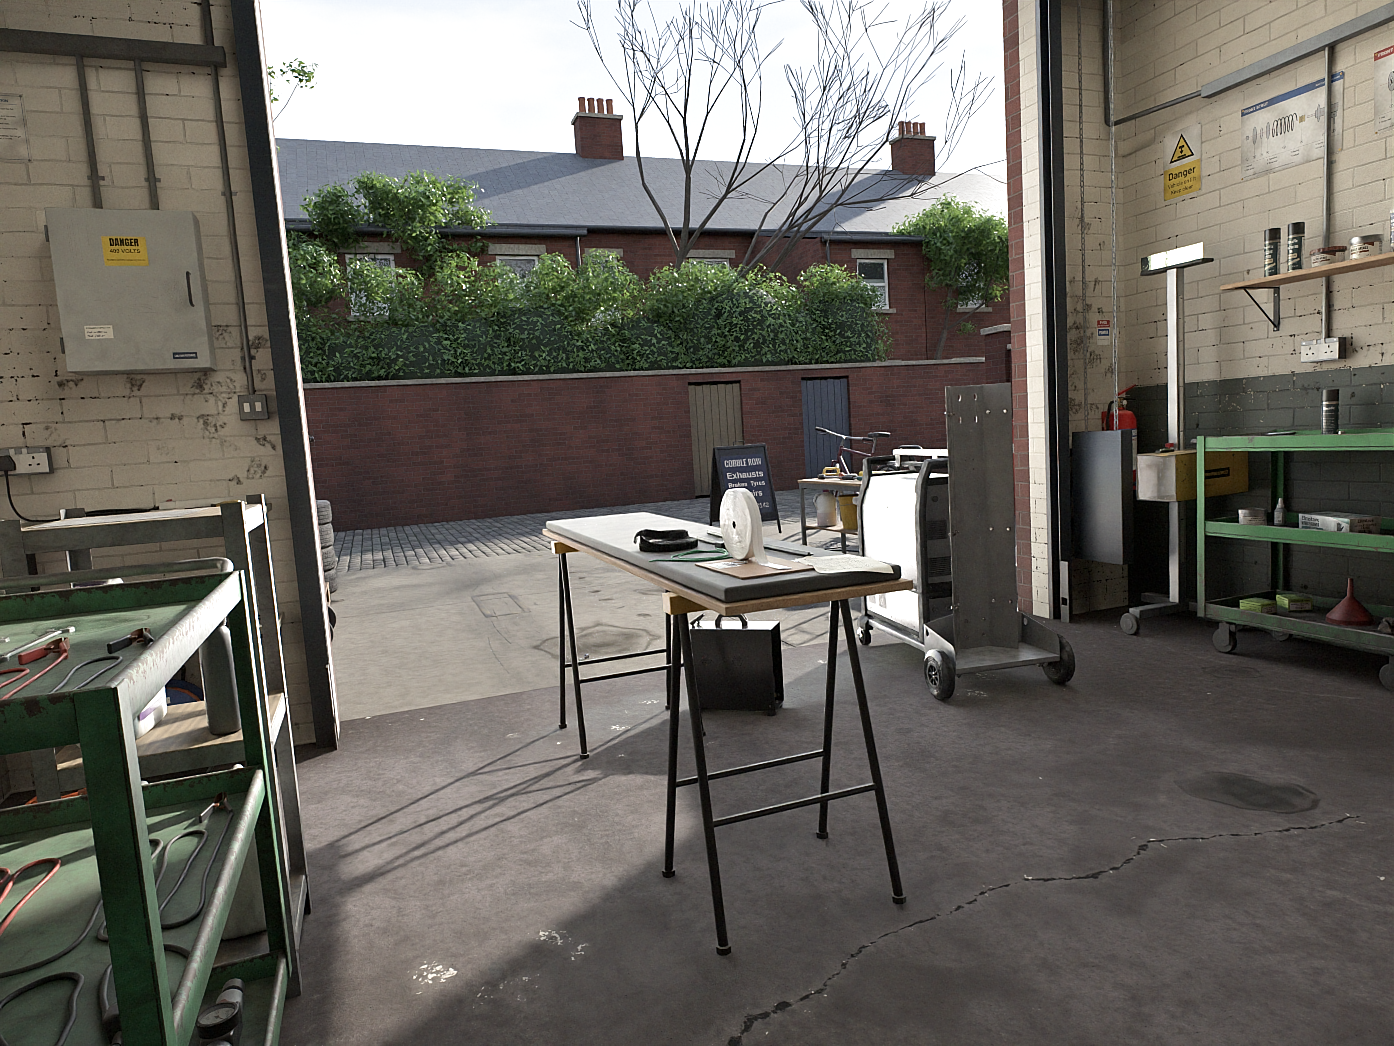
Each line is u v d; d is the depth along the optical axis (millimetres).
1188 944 1670
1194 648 3668
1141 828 2139
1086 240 4269
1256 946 1650
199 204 2935
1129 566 4514
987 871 1984
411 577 7243
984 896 1882
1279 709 2889
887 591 1689
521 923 1894
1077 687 3254
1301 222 3408
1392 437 2865
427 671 4116
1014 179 4291
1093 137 4236
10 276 2767
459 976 1718
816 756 2110
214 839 1314
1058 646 3243
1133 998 1528
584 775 2710
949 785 2461
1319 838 2035
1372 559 3407
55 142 2782
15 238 2764
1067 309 4260
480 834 2343
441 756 2960
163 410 2944
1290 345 3624
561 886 2041
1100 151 4258
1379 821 2097
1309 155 3477
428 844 2304
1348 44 3307
